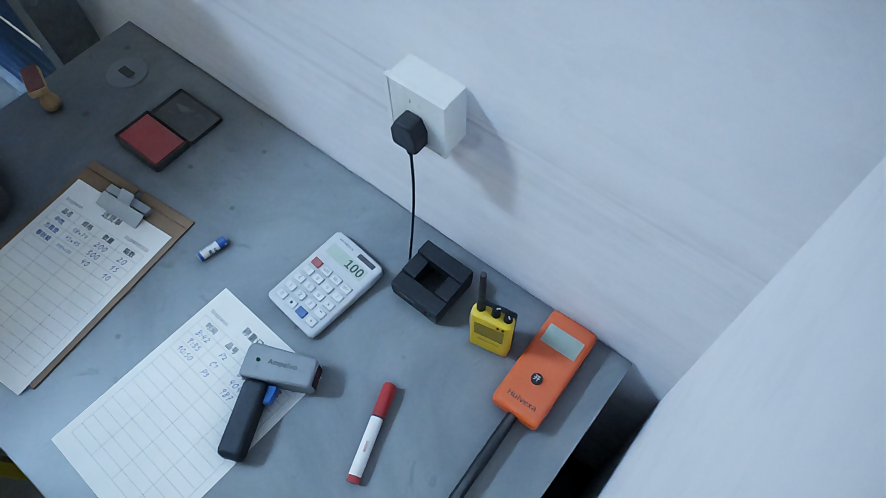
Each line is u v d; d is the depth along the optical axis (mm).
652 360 880
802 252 533
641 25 503
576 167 684
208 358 928
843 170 479
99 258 1006
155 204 1055
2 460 1223
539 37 583
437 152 764
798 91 457
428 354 927
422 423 879
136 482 846
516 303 964
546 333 908
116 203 1048
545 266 886
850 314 267
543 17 563
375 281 977
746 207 568
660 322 797
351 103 914
